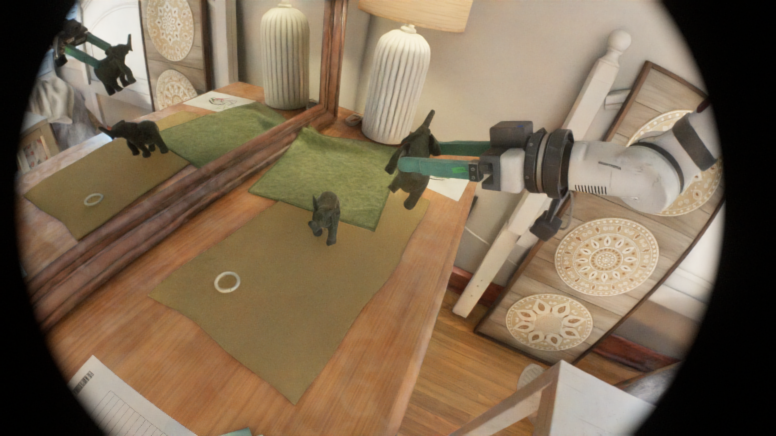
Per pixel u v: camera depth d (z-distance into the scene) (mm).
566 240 1003
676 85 683
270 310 401
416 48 673
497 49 925
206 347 349
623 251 937
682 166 208
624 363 1319
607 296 1035
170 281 402
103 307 354
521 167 285
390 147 802
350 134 829
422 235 569
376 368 369
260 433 292
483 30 912
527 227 1061
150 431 266
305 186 609
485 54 948
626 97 772
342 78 1036
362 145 785
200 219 503
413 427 1024
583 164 258
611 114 823
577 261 1019
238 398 314
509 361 1278
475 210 1268
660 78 696
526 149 288
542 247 1055
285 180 617
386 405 337
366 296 443
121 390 288
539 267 1095
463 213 648
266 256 468
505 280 1398
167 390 303
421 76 722
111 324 341
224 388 319
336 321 405
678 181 208
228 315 384
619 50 729
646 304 1151
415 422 1038
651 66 688
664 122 734
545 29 840
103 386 284
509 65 936
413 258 521
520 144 296
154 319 360
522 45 890
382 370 368
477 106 1046
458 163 324
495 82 981
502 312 1255
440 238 571
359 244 521
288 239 501
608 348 1335
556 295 1111
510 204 1189
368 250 514
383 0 574
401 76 700
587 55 827
